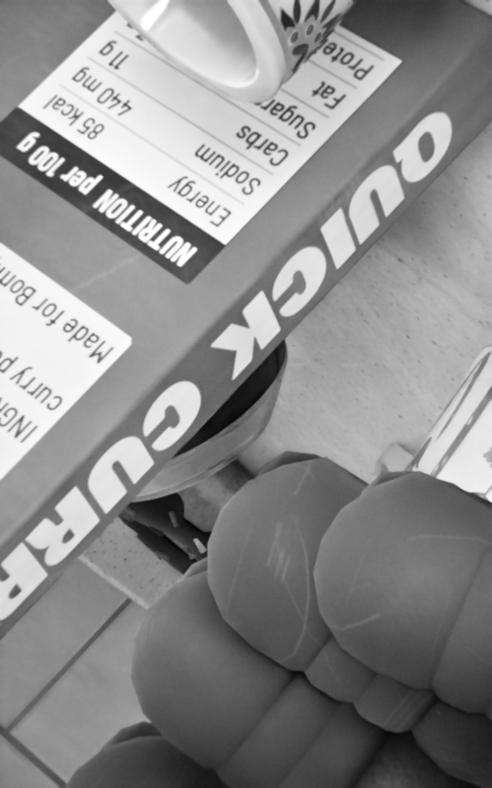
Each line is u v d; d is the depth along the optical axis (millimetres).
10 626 355
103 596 1004
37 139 382
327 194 359
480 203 440
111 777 158
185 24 321
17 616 355
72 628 1000
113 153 375
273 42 290
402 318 536
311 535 139
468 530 125
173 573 986
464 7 371
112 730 951
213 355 357
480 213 444
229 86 312
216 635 151
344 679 140
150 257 362
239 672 150
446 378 547
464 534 125
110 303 359
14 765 963
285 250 357
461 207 450
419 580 124
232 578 140
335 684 141
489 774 140
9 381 356
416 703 139
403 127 364
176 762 160
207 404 363
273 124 370
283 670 151
